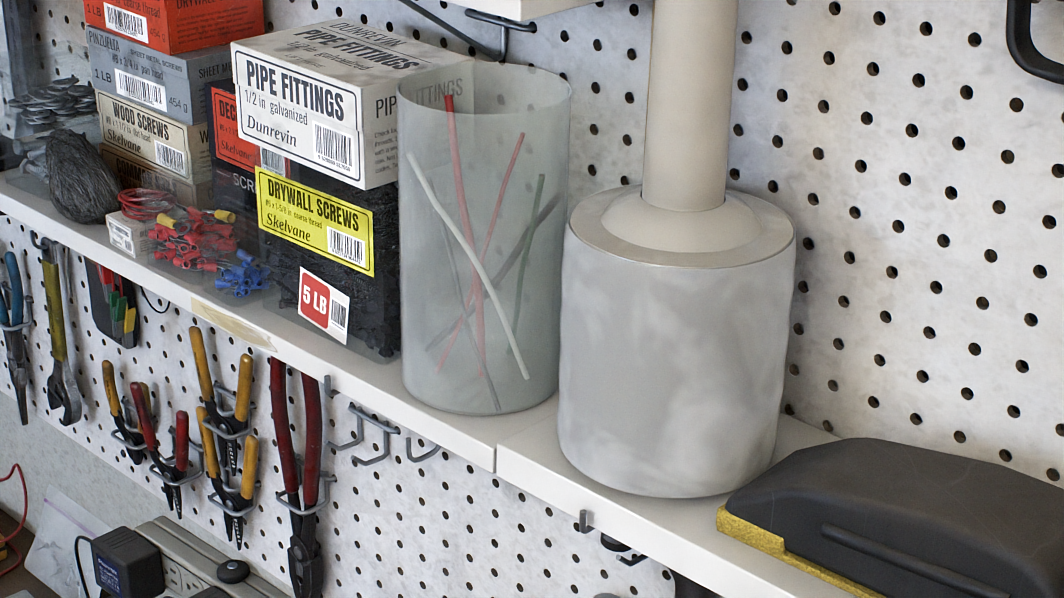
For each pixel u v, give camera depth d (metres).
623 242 0.723
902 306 0.770
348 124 0.833
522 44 0.901
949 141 0.722
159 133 1.050
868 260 0.776
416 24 0.961
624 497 0.764
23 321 1.502
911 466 0.702
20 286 1.454
